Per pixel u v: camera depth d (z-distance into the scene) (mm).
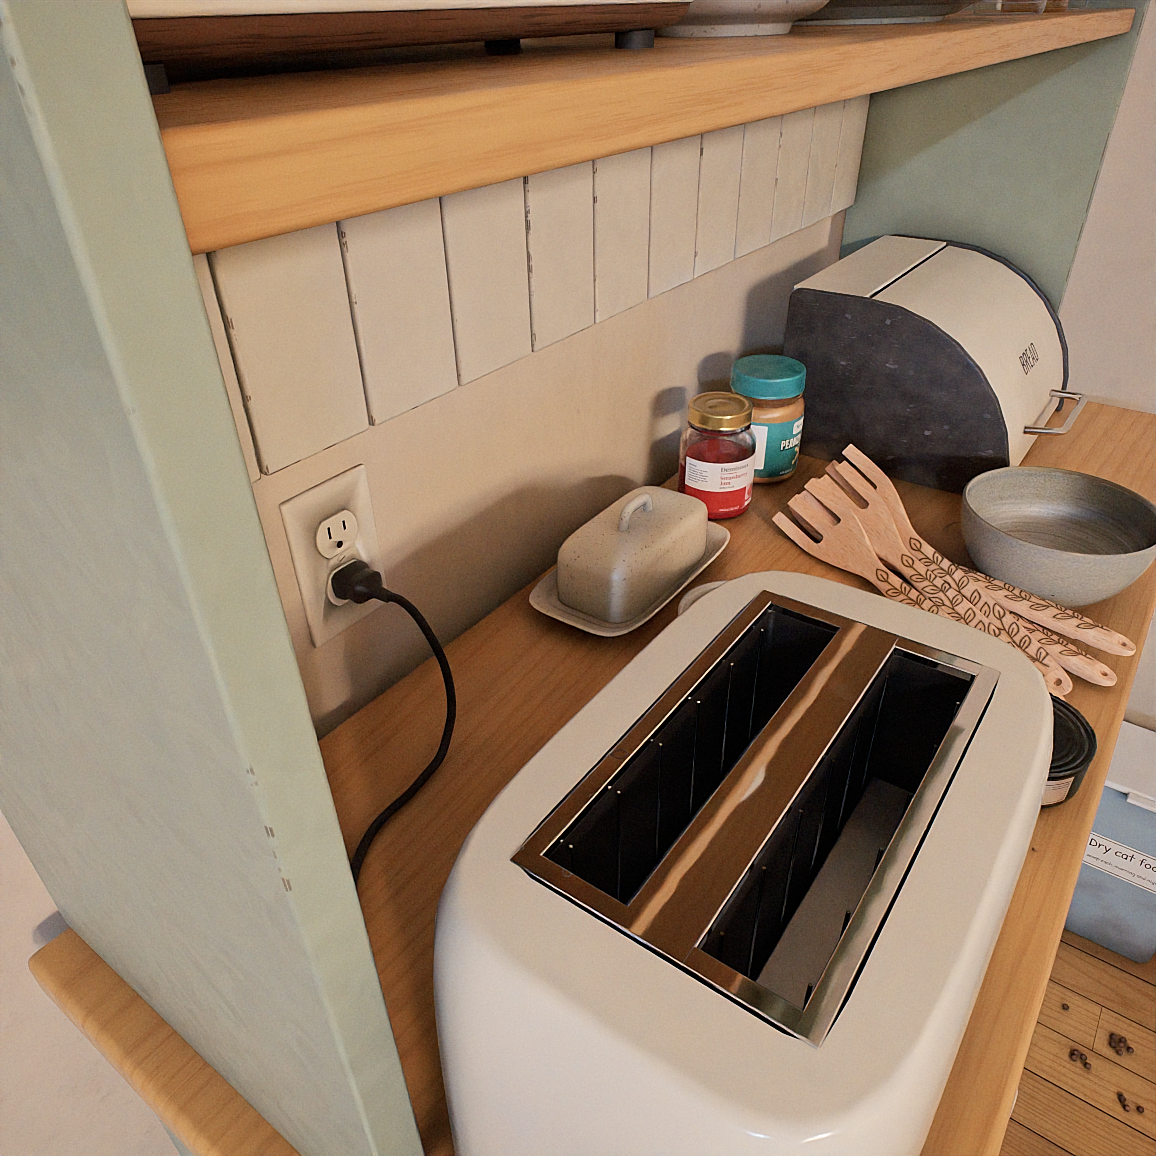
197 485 156
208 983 320
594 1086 230
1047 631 651
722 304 939
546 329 640
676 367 899
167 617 174
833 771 333
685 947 246
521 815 289
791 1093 214
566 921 255
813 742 313
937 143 981
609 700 335
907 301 837
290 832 205
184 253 141
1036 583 665
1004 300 917
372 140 173
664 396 898
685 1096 216
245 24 206
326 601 588
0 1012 489
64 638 223
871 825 370
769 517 830
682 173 724
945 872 266
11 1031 499
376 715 609
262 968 262
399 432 601
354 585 573
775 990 309
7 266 143
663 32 447
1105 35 749
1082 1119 1190
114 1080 575
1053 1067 1249
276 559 548
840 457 914
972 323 846
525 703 617
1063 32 619
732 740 404
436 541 671
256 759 189
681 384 920
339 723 646
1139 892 1311
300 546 554
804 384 851
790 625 385
